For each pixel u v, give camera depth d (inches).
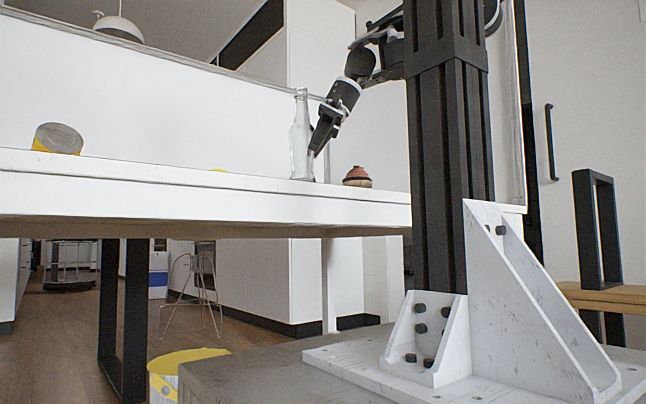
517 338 11.62
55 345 90.06
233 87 58.60
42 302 166.20
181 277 163.35
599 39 62.18
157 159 50.79
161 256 174.33
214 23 186.90
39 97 43.45
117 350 84.70
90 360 77.32
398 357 13.50
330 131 28.05
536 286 13.16
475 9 15.41
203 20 184.29
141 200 17.22
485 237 12.60
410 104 15.50
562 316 12.46
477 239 12.83
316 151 25.76
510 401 10.52
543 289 12.97
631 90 58.51
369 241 106.52
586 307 44.70
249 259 110.07
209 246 137.21
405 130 53.60
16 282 104.12
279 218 21.58
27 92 42.81
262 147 60.81
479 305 12.68
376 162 58.17
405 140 53.52
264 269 102.57
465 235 13.21
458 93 13.80
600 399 10.22
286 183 21.61
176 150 52.43
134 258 56.19
